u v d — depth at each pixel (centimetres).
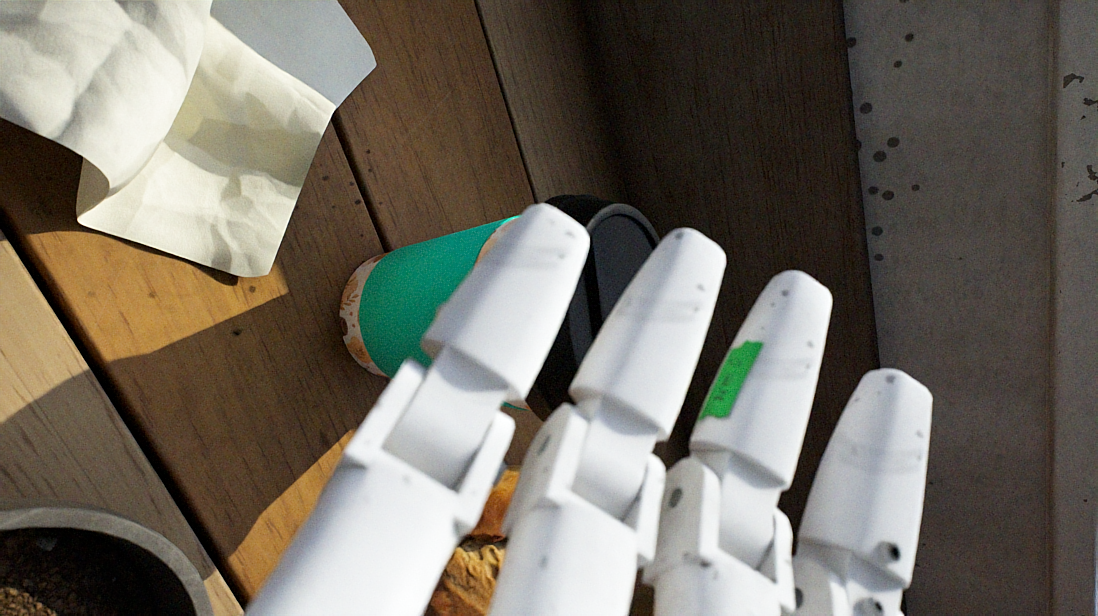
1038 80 33.2
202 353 21.3
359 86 27.1
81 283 18.5
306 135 21.3
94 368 19.7
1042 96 33.4
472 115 33.3
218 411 21.7
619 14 42.1
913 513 7.8
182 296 20.8
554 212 7.2
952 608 51.5
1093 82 30.2
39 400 17.6
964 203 37.7
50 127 13.1
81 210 17.1
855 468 8.0
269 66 21.0
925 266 40.6
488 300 6.4
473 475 5.7
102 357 18.9
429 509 5.2
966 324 40.8
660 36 41.2
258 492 22.8
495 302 6.5
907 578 7.5
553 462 6.3
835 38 35.5
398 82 29.0
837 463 8.2
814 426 48.2
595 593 5.5
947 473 46.3
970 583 49.4
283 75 21.1
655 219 47.9
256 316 22.9
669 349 7.3
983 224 37.6
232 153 21.0
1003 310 39.1
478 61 33.8
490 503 25.8
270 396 23.3
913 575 52.2
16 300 17.2
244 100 20.3
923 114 36.8
